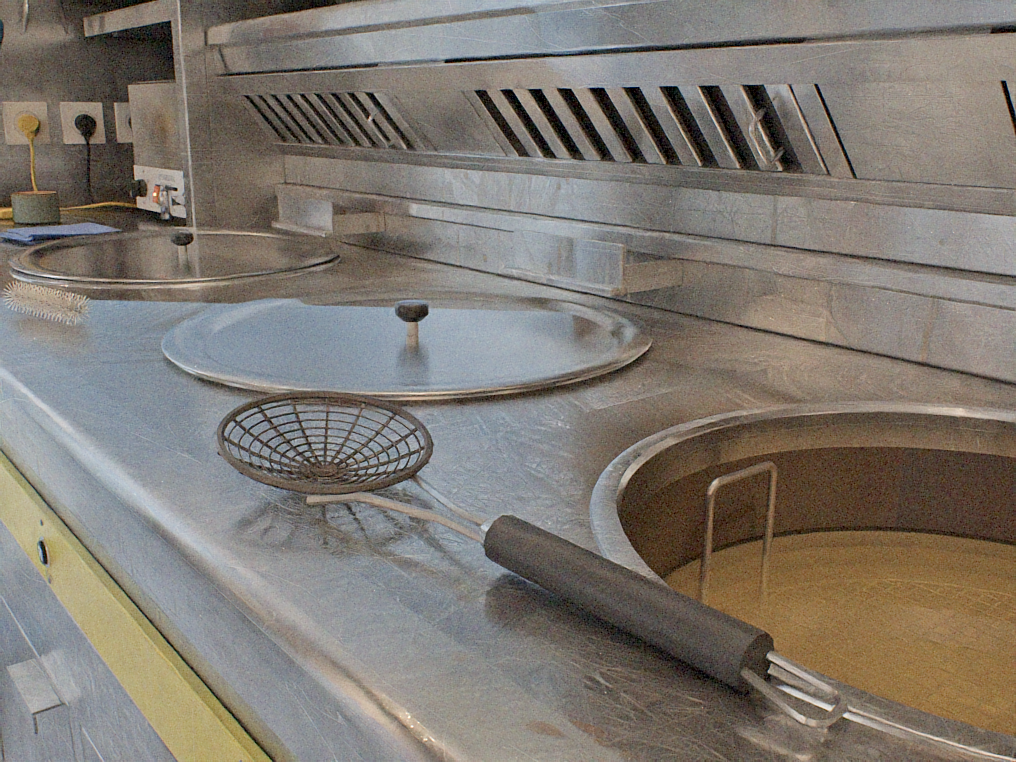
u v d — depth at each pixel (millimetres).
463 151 1239
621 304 1071
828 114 784
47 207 1791
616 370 797
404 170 1385
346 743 364
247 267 1295
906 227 812
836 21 711
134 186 1854
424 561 457
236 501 525
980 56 643
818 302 890
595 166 1062
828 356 848
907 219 810
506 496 535
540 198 1167
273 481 496
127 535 551
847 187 833
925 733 326
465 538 482
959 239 778
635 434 639
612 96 945
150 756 830
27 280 1194
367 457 568
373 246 1483
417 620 404
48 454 675
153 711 794
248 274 1217
